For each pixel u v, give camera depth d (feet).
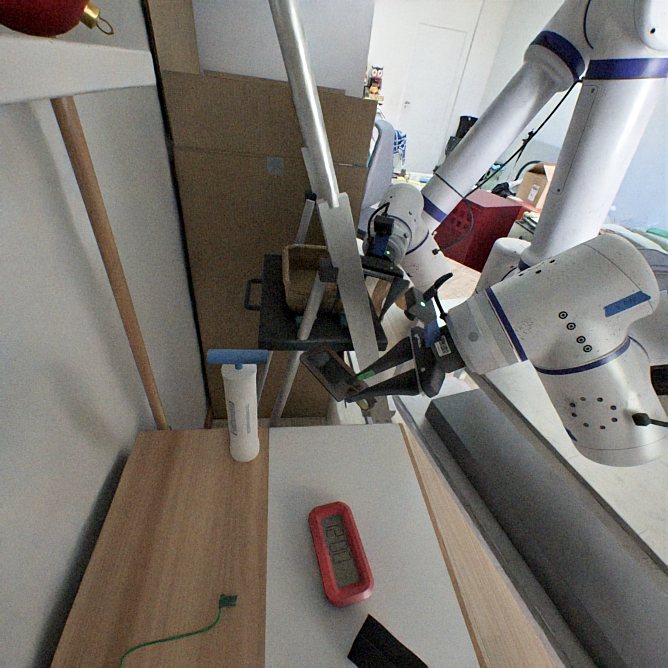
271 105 2.655
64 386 1.495
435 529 1.841
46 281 1.365
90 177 1.398
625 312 1.097
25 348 1.255
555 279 1.156
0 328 1.138
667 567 1.973
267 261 2.974
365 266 2.216
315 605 1.511
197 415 4.212
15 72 0.344
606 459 1.258
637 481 2.416
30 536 1.296
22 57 0.352
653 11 1.649
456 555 3.916
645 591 2.898
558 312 1.143
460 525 4.196
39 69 0.379
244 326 4.010
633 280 1.050
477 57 17.575
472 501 3.712
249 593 1.520
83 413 1.650
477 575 3.777
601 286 1.084
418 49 17.218
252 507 1.819
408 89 18.254
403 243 2.257
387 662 1.269
